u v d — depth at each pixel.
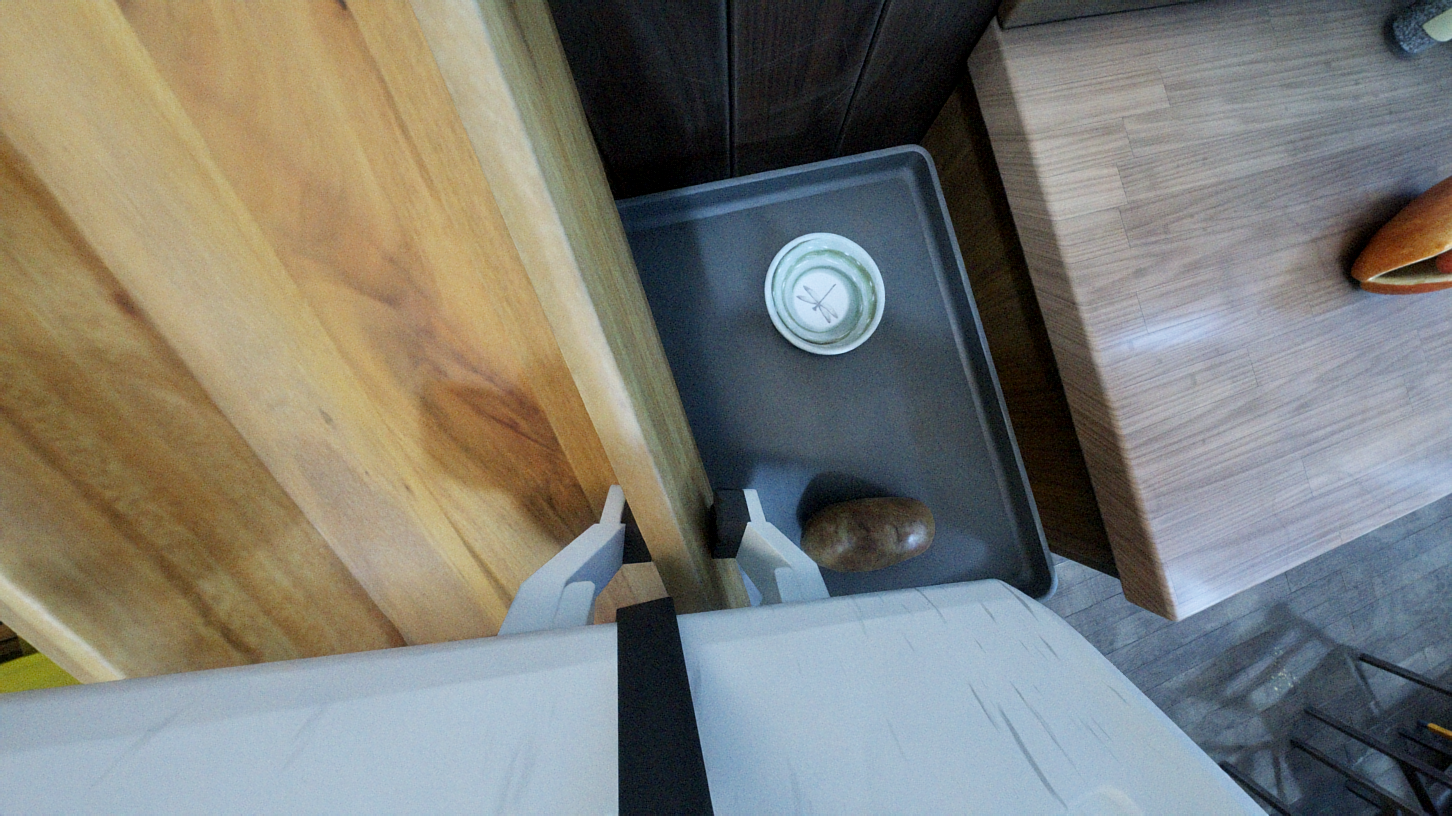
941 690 0.059
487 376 0.102
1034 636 0.076
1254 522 0.224
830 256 0.245
